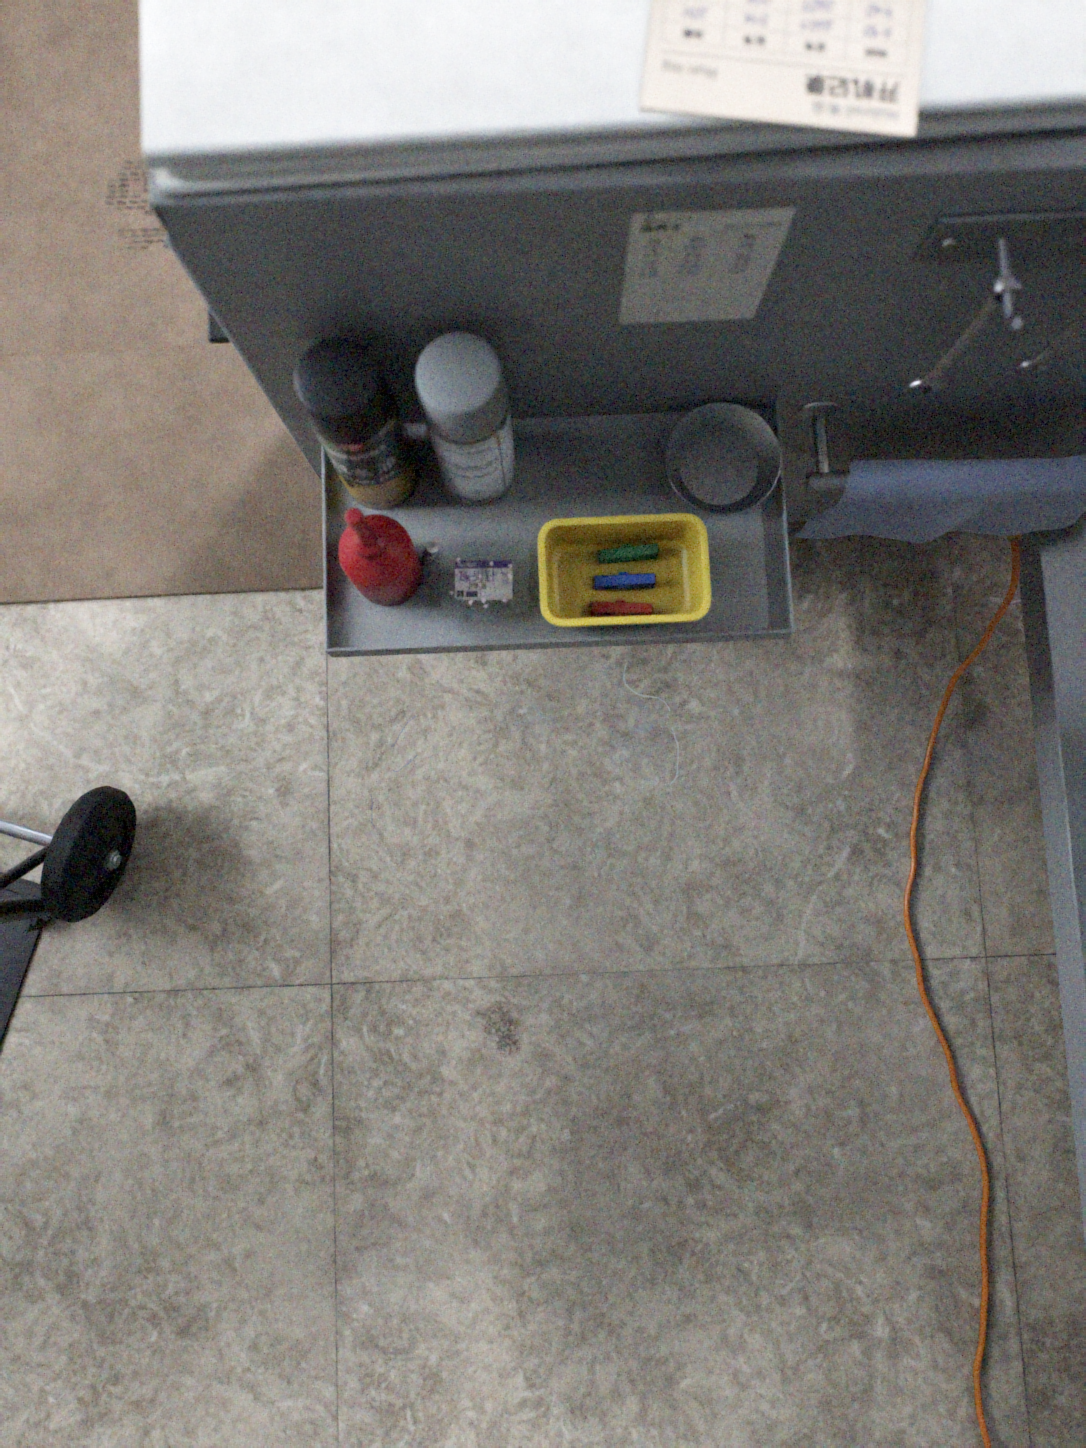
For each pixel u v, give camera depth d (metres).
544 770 1.362
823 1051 1.316
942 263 0.729
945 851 1.346
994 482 0.956
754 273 0.731
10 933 1.334
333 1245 1.290
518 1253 1.287
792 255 0.710
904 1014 1.321
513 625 0.938
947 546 1.396
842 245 0.701
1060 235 0.691
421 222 0.655
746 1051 1.316
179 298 1.441
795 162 0.627
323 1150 1.304
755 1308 1.278
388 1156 1.302
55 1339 1.278
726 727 1.368
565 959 1.331
